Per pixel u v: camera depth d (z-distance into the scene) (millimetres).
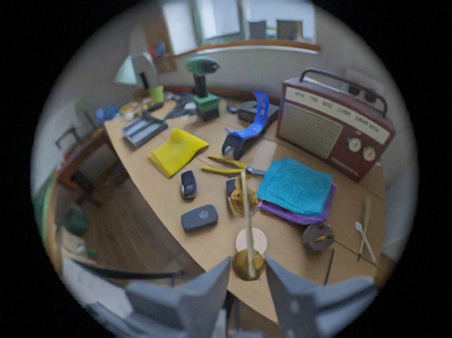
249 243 80
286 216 214
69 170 866
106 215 1253
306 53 319
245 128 407
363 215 187
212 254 198
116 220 1203
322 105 208
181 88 828
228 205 251
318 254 170
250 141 363
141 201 1334
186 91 834
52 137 779
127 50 937
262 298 145
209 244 209
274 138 361
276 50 381
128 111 786
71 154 925
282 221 218
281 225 213
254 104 421
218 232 221
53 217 550
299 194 227
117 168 1651
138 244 1028
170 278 666
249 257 74
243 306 674
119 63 1024
